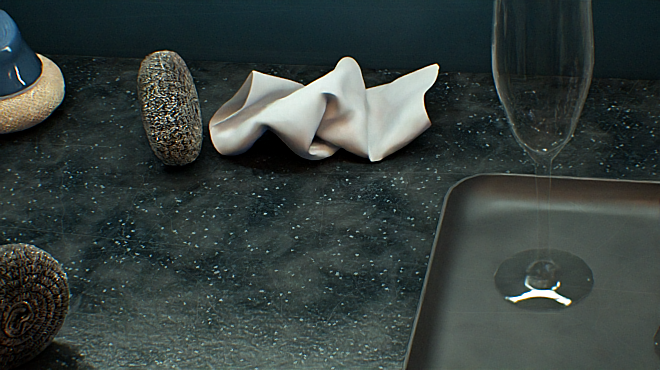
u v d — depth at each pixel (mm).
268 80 1241
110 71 1355
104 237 1183
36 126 1300
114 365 1076
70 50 1381
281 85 1252
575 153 1224
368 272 1133
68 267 1159
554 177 1169
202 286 1133
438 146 1242
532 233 1147
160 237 1179
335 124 1223
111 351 1087
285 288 1125
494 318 1081
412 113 1224
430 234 1161
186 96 1211
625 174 1200
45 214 1209
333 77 1219
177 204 1208
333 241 1162
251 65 1348
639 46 1283
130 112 1306
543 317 1079
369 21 1314
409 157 1234
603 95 1280
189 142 1212
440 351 1058
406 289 1116
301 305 1110
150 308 1119
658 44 1279
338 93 1208
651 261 1115
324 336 1085
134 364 1076
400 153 1239
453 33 1306
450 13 1297
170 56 1219
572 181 1167
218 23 1340
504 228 1154
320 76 1328
